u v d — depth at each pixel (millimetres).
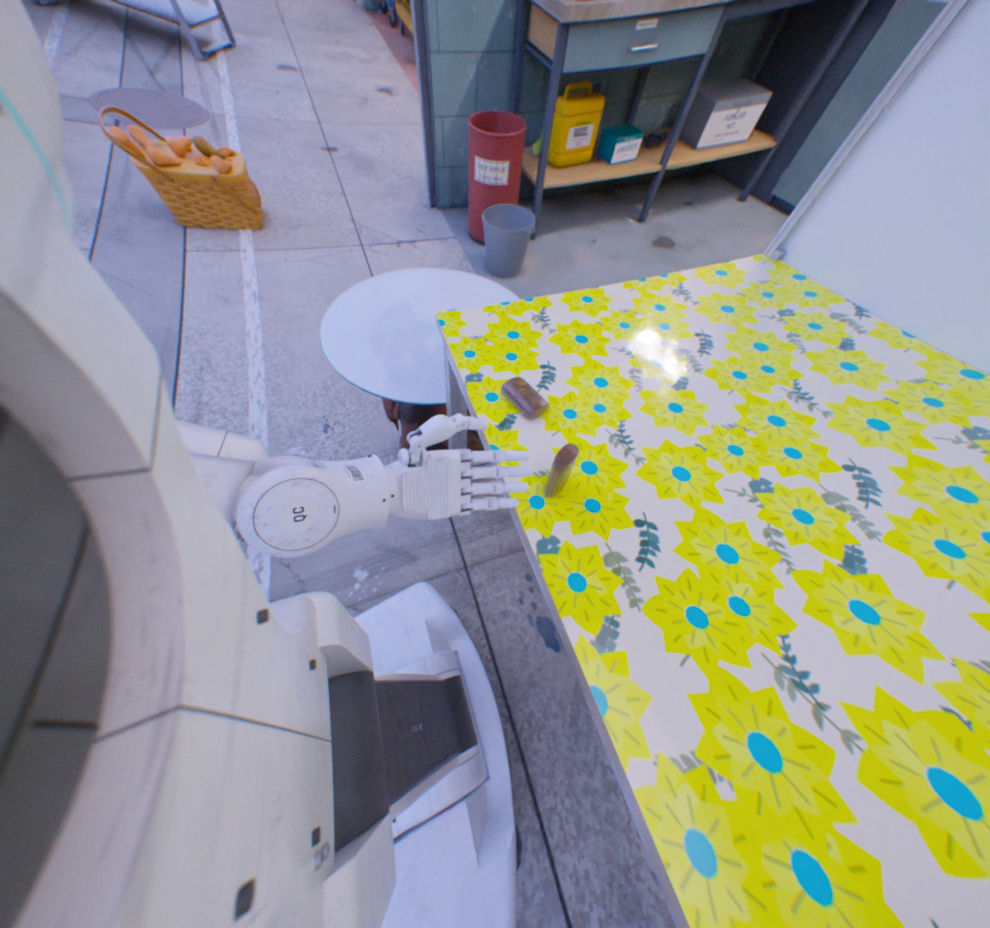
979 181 720
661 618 464
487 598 1247
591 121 2466
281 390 1734
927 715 436
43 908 80
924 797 401
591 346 762
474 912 633
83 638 86
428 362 1128
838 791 395
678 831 367
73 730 82
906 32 2392
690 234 2786
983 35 714
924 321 785
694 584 491
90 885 81
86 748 84
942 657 469
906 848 382
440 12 2222
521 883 924
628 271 2496
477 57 2374
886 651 466
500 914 634
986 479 611
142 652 101
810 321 828
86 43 3688
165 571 105
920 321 789
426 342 1180
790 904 355
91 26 3898
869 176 822
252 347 1881
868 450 634
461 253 2529
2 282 76
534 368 715
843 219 860
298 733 197
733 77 2956
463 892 641
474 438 1467
